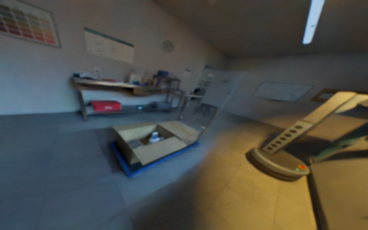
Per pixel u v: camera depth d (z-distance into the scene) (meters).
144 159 0.576
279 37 1.842
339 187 0.665
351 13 1.181
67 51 1.297
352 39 1.604
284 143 0.972
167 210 0.590
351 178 0.654
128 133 0.871
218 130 1.899
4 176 0.633
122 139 0.735
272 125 2.872
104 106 1.559
